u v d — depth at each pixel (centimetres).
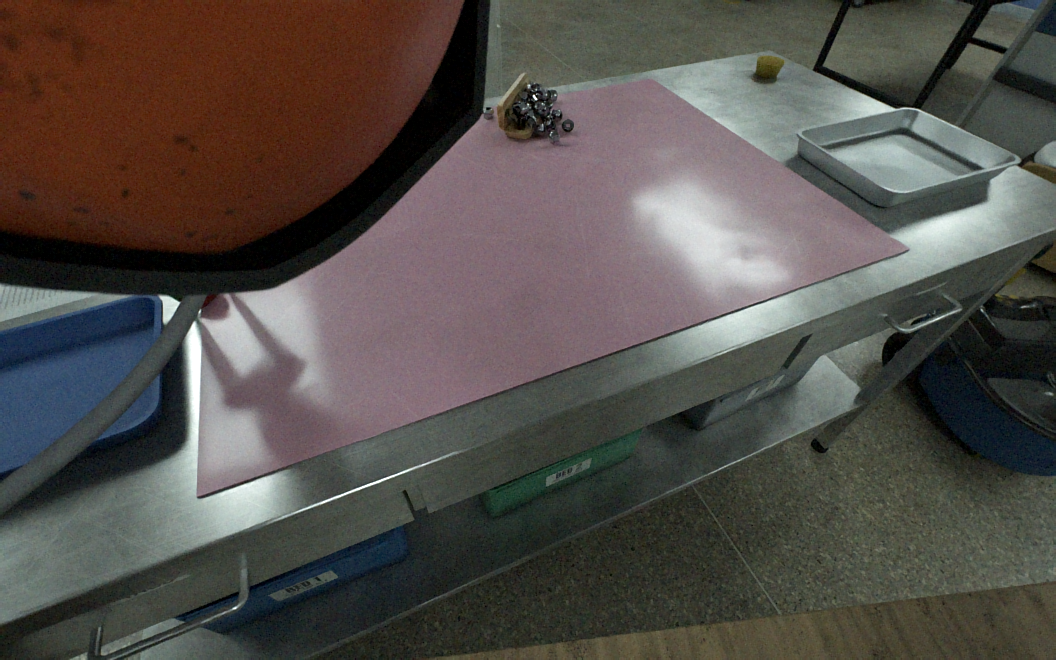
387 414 51.2
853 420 129.7
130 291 7.0
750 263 68.3
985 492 136.4
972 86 330.5
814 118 100.1
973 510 133.0
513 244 70.8
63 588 40.1
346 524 53.8
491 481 61.9
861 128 92.8
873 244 71.4
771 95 107.7
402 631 112.8
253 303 62.2
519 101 92.5
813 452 144.4
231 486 46.1
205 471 46.8
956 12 445.9
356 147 7.0
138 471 47.0
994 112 241.1
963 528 129.6
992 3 220.6
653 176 83.8
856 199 79.9
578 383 54.5
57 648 47.9
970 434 135.5
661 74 115.5
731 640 46.0
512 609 116.0
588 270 67.0
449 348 57.4
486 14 10.4
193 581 49.2
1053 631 46.7
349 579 93.9
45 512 44.3
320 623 90.7
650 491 108.4
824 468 141.0
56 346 56.9
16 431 49.6
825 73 293.7
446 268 67.1
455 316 60.9
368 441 49.4
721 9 447.2
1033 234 73.8
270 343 57.7
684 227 73.9
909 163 87.4
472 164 86.1
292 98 5.3
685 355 57.3
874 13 442.0
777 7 452.7
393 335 58.7
